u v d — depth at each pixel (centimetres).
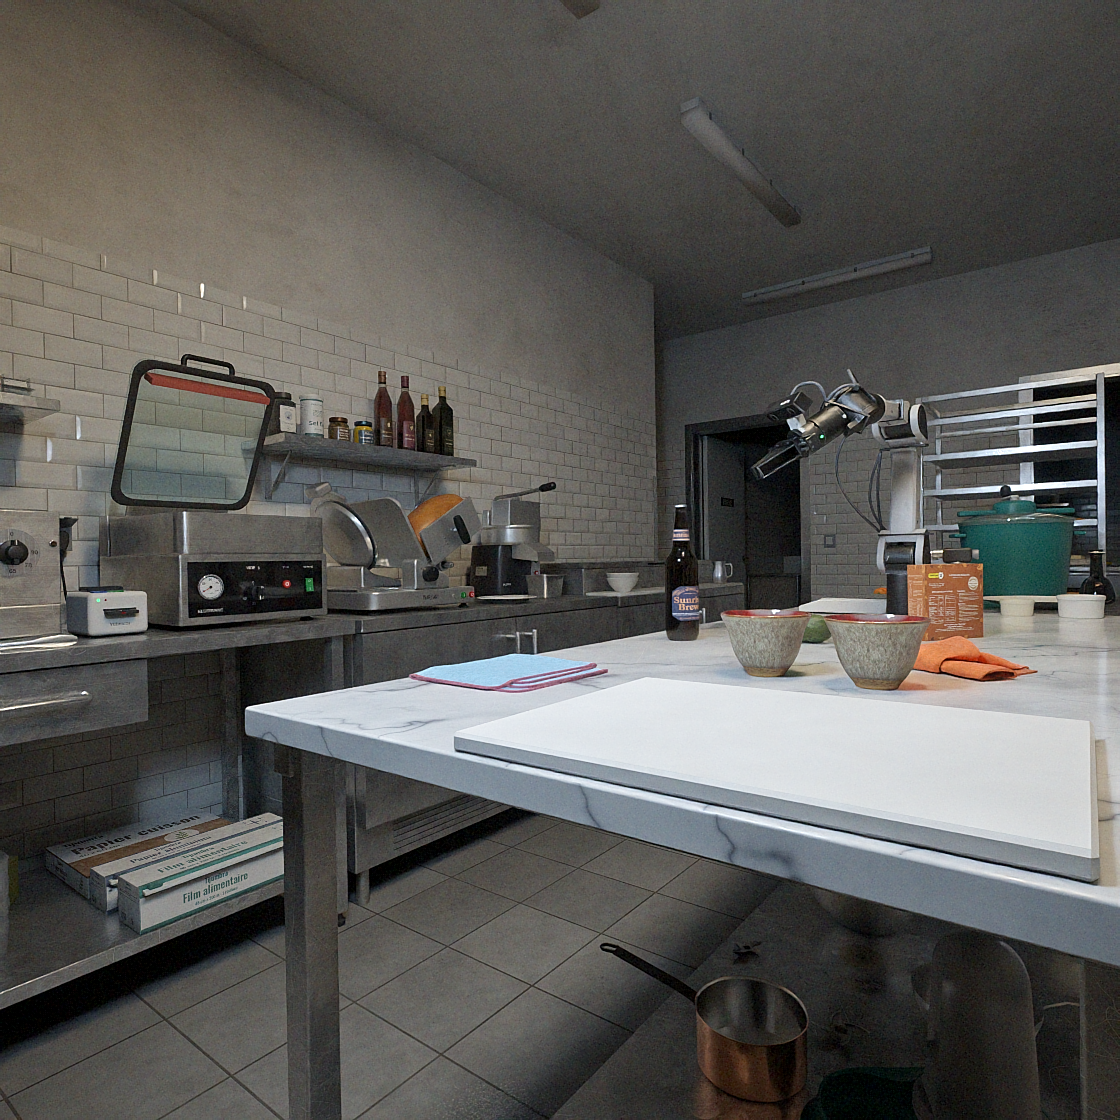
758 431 752.0
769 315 545.2
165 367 195.0
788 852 38.2
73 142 210.2
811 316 529.4
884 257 440.9
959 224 398.7
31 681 144.3
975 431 329.6
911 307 487.7
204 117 241.0
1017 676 83.6
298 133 269.2
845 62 265.9
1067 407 274.9
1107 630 130.2
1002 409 323.1
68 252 209.1
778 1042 122.3
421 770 56.2
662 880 229.5
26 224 200.9
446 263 329.4
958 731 52.3
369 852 213.9
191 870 171.5
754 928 160.9
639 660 101.6
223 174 246.1
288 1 232.9
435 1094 138.8
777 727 54.4
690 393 591.4
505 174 339.9
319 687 219.7
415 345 314.2
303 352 270.3
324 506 246.6
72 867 185.0
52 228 205.9
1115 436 778.6
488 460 350.8
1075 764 43.8
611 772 46.0
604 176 343.1
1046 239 419.4
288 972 73.1
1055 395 811.1
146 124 226.4
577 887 225.5
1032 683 79.0
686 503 594.5
